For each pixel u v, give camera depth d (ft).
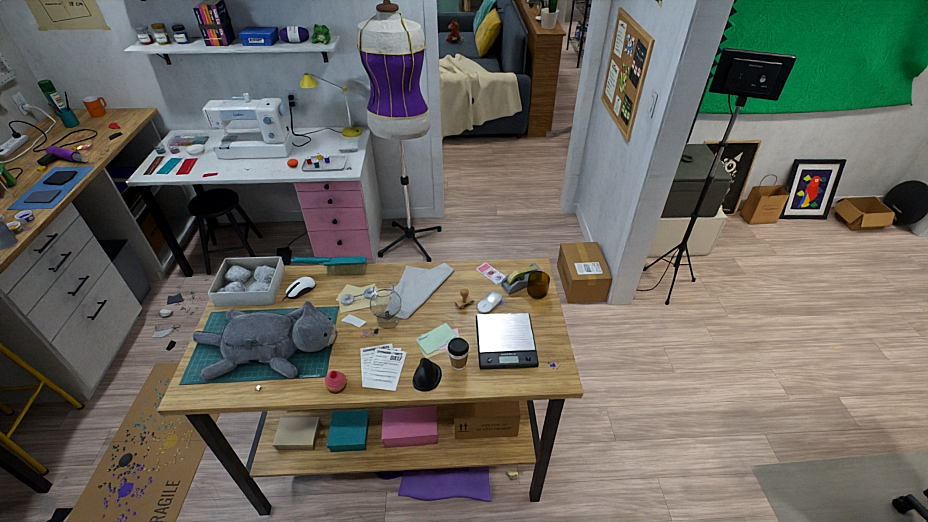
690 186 9.538
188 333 9.117
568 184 11.400
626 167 8.602
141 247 9.536
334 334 5.135
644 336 9.112
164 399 4.754
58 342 7.203
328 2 8.578
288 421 6.464
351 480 7.085
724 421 7.815
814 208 11.754
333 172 8.792
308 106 9.840
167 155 9.217
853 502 6.885
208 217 9.495
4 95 8.524
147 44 8.568
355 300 5.745
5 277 6.377
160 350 8.819
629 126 8.267
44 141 8.565
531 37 13.703
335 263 5.968
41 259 6.948
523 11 14.926
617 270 9.092
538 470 6.187
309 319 5.017
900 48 9.629
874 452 7.438
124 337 8.657
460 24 18.218
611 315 9.500
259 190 11.123
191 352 5.179
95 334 7.955
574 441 7.550
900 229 11.580
